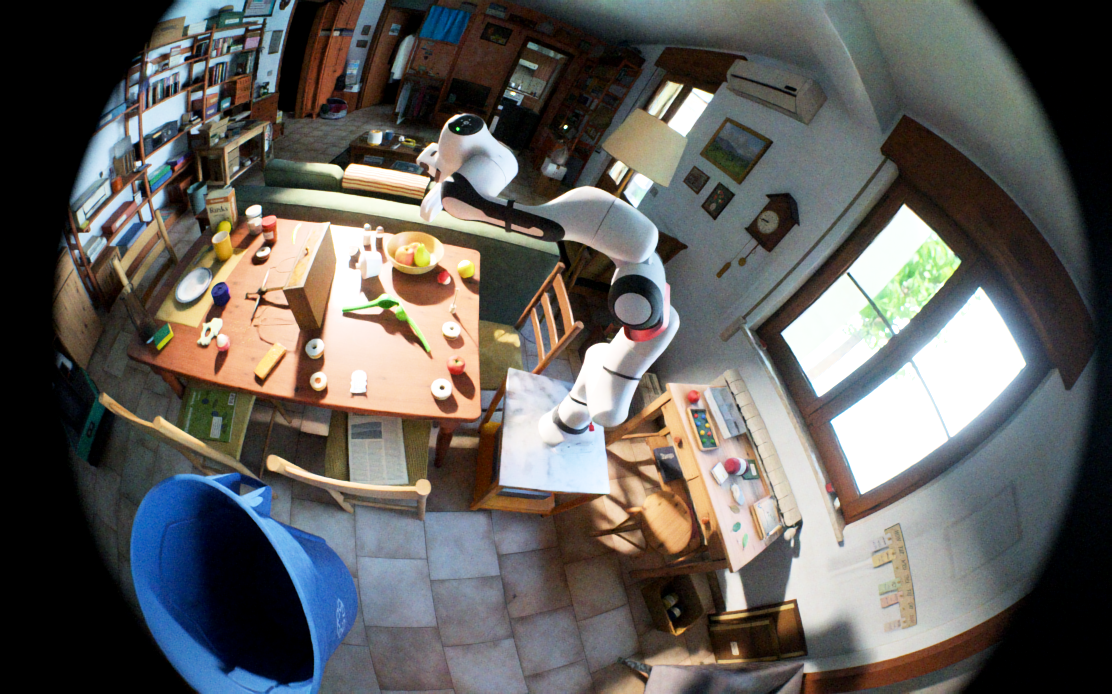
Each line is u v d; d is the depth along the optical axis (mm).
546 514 1316
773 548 1172
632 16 1990
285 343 602
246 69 802
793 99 1105
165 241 375
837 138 1028
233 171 1263
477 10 2794
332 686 331
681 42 2113
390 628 689
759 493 1160
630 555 1412
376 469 784
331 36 1817
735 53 1593
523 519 1323
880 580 570
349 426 816
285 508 760
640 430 2060
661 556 1474
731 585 1303
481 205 480
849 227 1071
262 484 466
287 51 2836
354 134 2928
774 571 1108
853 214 1028
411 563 940
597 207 495
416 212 1166
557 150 3513
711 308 1901
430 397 766
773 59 1283
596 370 803
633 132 1123
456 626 832
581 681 811
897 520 634
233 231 629
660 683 654
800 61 1050
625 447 1905
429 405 750
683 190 2214
